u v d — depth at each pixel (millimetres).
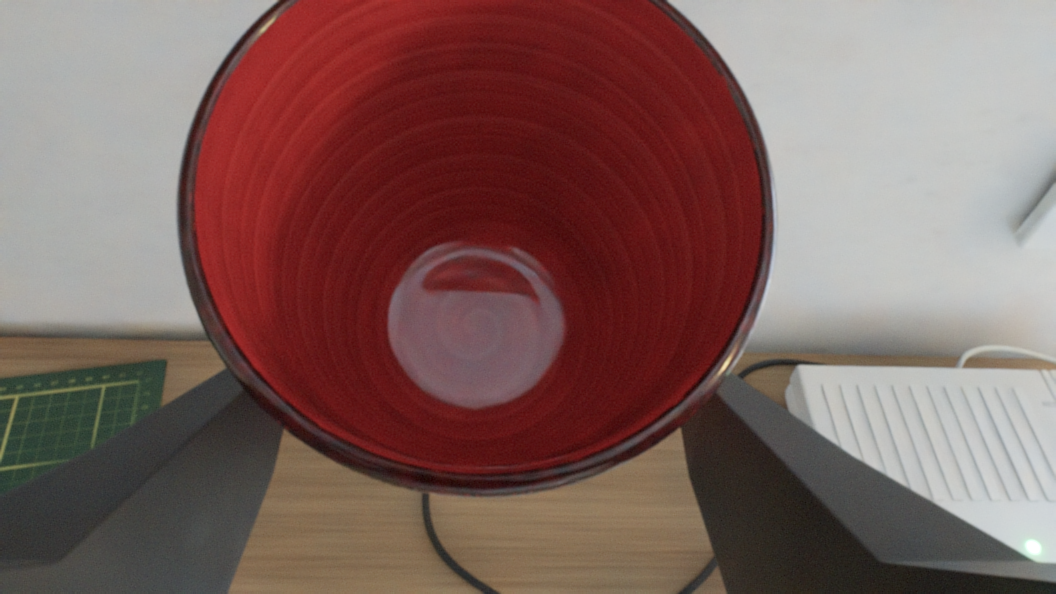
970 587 62
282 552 411
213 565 99
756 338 528
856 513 81
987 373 470
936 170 409
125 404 459
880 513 82
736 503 104
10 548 70
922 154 400
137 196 415
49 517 75
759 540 98
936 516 81
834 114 379
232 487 103
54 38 340
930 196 424
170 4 328
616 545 424
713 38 345
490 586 406
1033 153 400
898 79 363
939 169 408
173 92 363
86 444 441
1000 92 370
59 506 76
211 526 98
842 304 499
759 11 335
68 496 78
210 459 96
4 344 486
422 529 423
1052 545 400
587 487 445
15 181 406
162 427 93
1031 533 403
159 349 490
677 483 450
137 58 348
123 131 381
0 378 465
